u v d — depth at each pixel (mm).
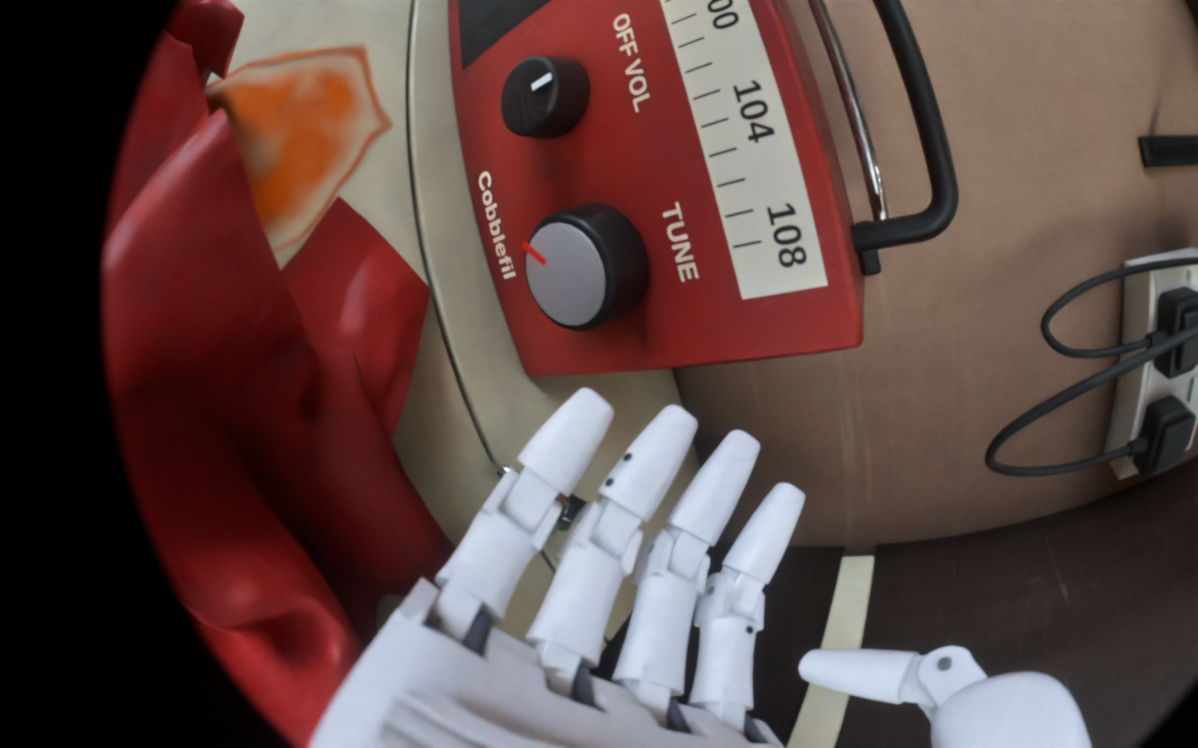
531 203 131
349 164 89
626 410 222
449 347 129
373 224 100
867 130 139
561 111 104
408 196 115
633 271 114
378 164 101
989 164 180
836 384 244
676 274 120
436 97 124
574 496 138
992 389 207
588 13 102
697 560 87
